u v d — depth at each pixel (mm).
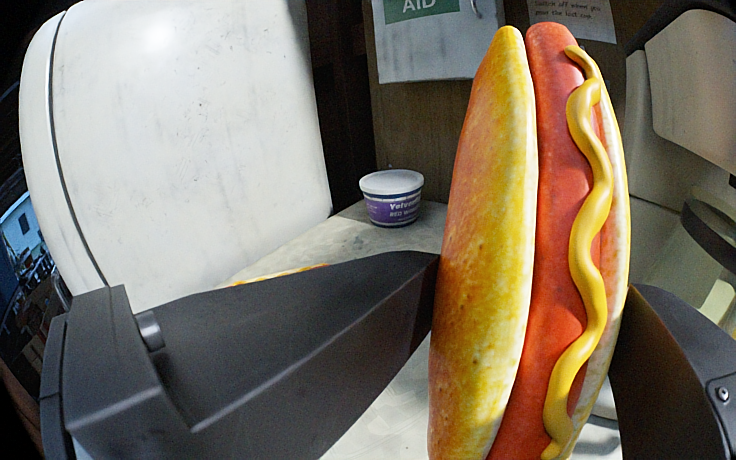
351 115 623
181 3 184
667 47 58
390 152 577
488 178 55
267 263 401
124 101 185
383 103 525
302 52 401
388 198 433
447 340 58
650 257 182
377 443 160
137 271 258
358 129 658
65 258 144
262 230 447
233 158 365
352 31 528
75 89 104
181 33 212
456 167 71
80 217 165
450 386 52
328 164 878
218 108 316
